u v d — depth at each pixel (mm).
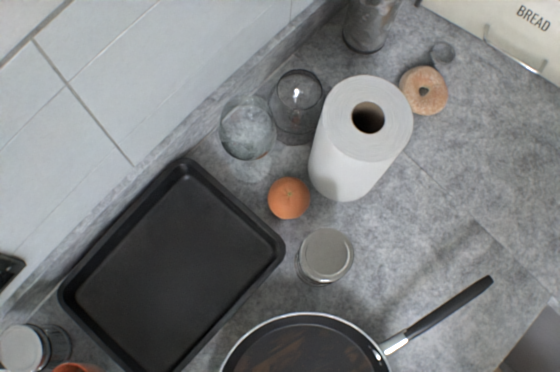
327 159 728
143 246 866
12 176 535
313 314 806
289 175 895
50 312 843
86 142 618
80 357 829
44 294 830
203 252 865
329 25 951
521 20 864
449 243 877
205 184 875
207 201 882
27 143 516
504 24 885
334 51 941
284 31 844
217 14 638
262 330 818
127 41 529
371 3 781
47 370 823
